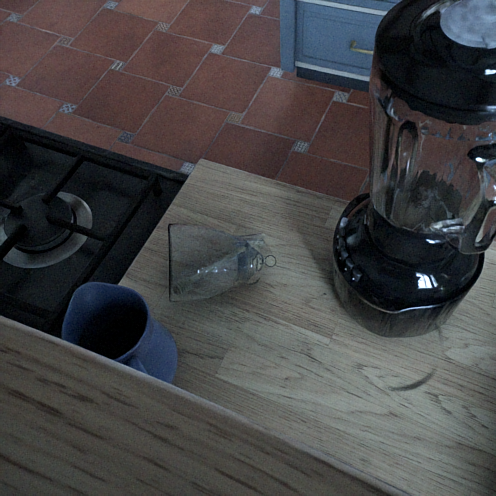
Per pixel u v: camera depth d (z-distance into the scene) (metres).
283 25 2.060
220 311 0.678
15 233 0.771
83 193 0.861
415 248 0.537
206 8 2.631
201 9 2.629
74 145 0.910
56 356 0.168
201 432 0.152
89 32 2.575
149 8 2.657
